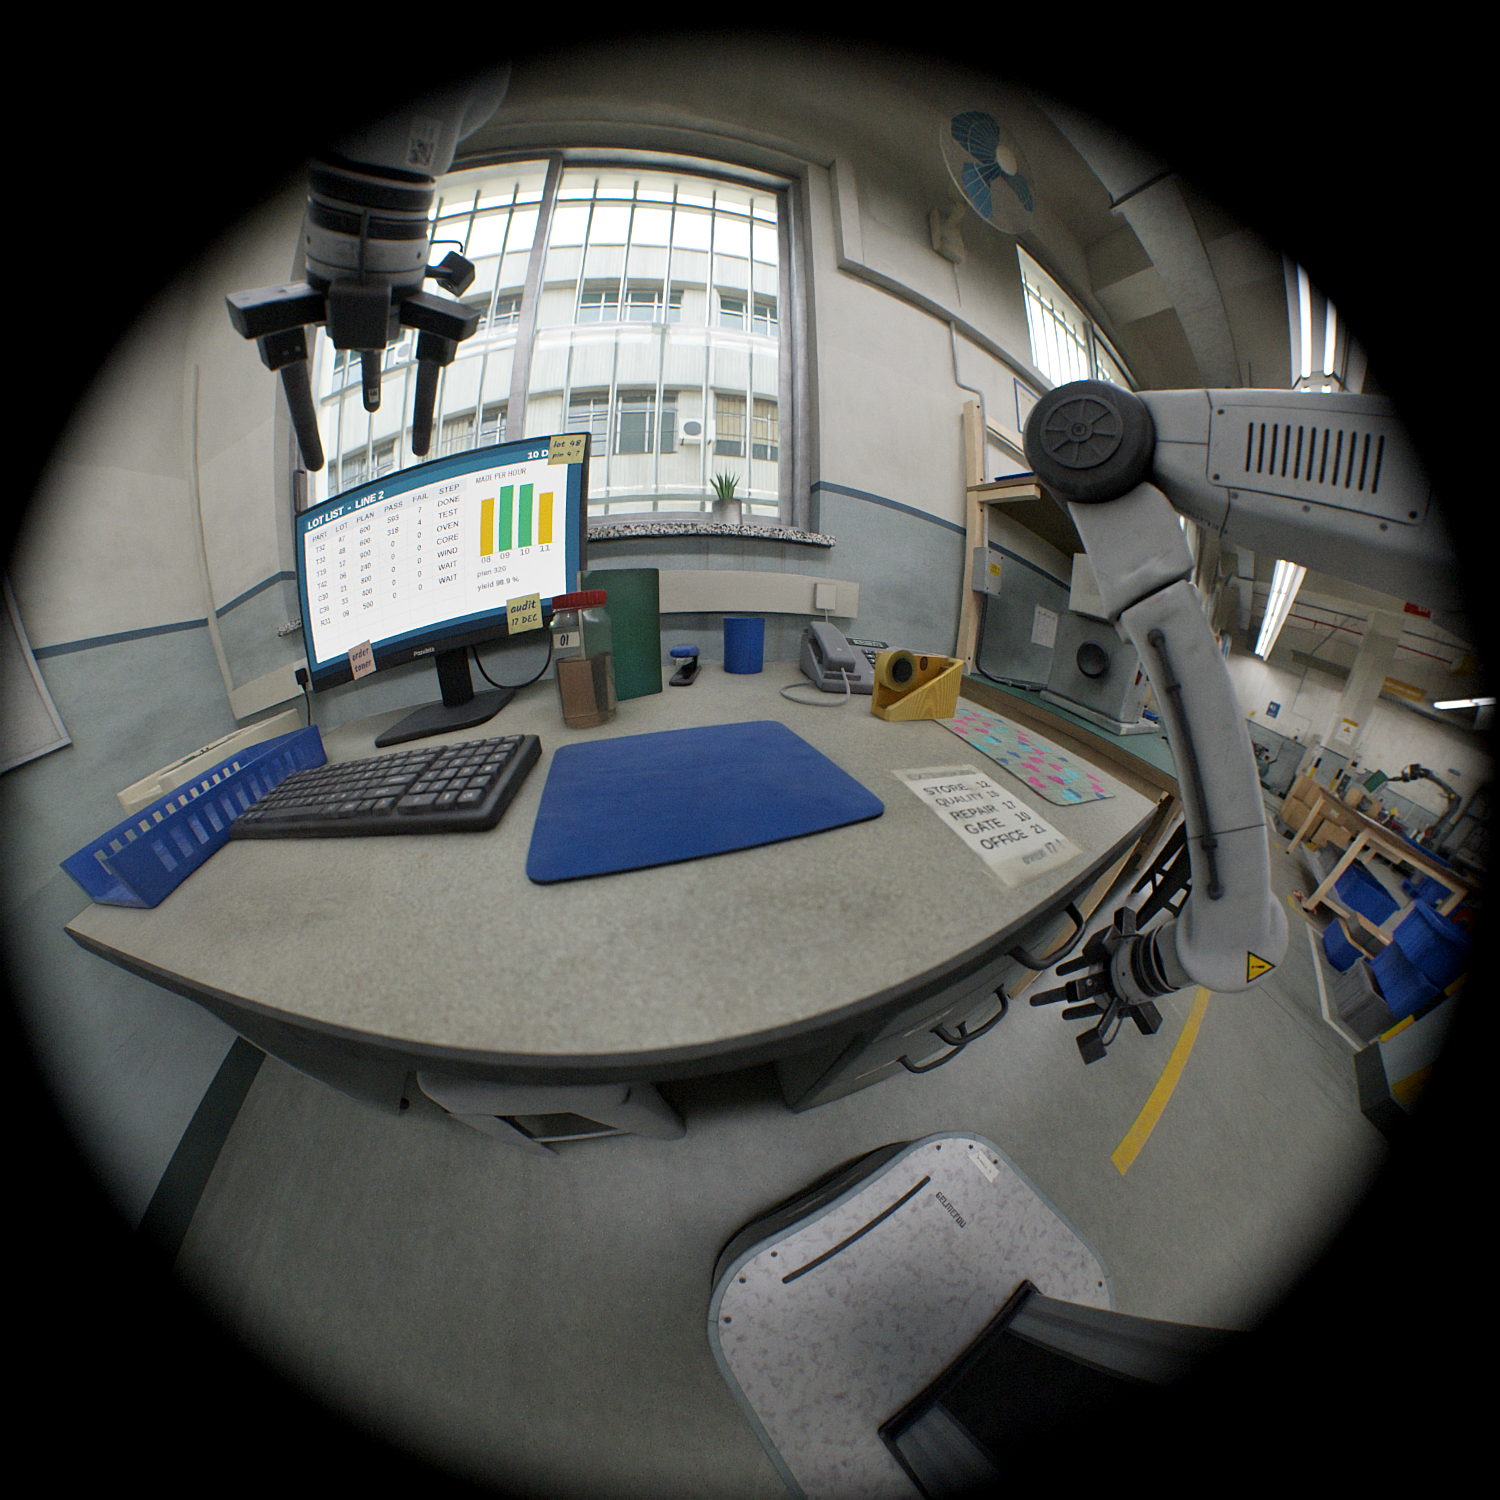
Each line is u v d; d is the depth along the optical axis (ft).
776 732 1.129
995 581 2.214
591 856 0.586
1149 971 0.416
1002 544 2.406
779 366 1.527
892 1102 1.657
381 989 0.277
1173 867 1.996
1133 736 1.644
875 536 2.215
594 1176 1.162
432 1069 0.252
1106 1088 1.091
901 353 1.299
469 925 0.425
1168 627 0.317
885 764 0.967
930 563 2.404
